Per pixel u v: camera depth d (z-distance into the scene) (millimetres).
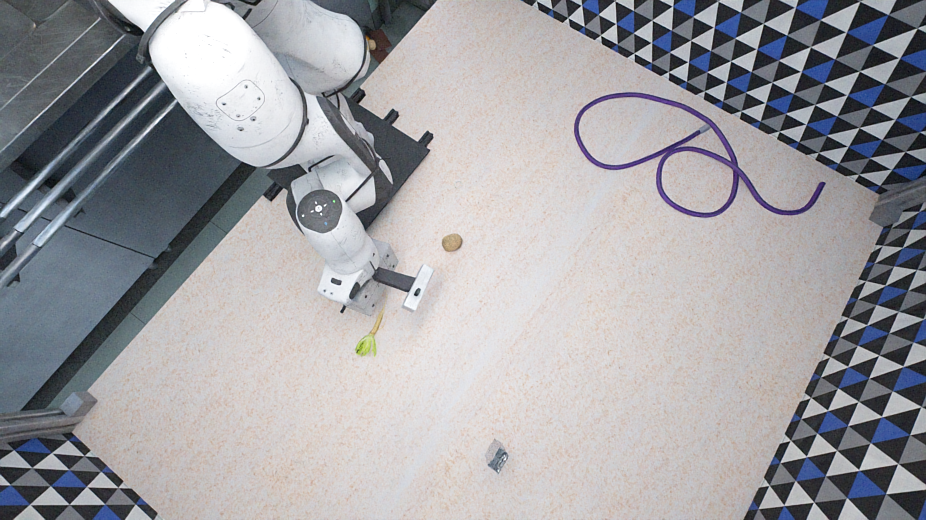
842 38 770
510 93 1063
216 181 1860
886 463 633
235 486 832
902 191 923
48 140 1216
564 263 944
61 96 1096
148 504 825
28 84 1105
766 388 867
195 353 902
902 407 663
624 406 862
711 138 1022
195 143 1654
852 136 905
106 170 1124
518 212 978
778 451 830
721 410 857
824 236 952
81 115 1253
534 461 837
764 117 992
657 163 1006
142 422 866
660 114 1042
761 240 952
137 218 1619
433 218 976
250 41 365
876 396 715
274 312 923
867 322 829
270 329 913
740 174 973
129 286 1771
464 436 851
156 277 1892
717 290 923
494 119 1044
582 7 1044
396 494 824
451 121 1044
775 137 1017
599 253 949
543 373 881
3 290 1342
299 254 958
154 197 1631
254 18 491
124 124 1165
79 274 1541
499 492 823
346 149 554
